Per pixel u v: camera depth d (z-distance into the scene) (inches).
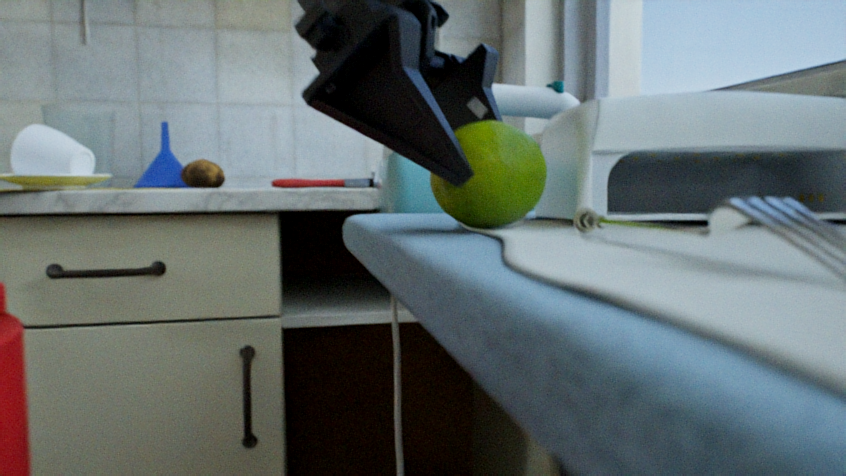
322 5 11.21
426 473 58.77
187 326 35.93
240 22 52.95
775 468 2.66
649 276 6.68
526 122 52.29
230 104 53.32
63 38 50.45
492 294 6.51
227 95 53.19
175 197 34.36
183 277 35.69
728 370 3.47
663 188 18.97
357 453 57.34
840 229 13.47
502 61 57.39
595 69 50.15
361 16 11.47
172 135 52.58
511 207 13.08
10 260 33.90
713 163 18.51
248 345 36.59
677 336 4.25
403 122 12.68
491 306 6.31
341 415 56.79
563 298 5.69
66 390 34.93
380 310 39.50
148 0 51.45
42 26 50.10
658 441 3.38
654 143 14.17
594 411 4.02
